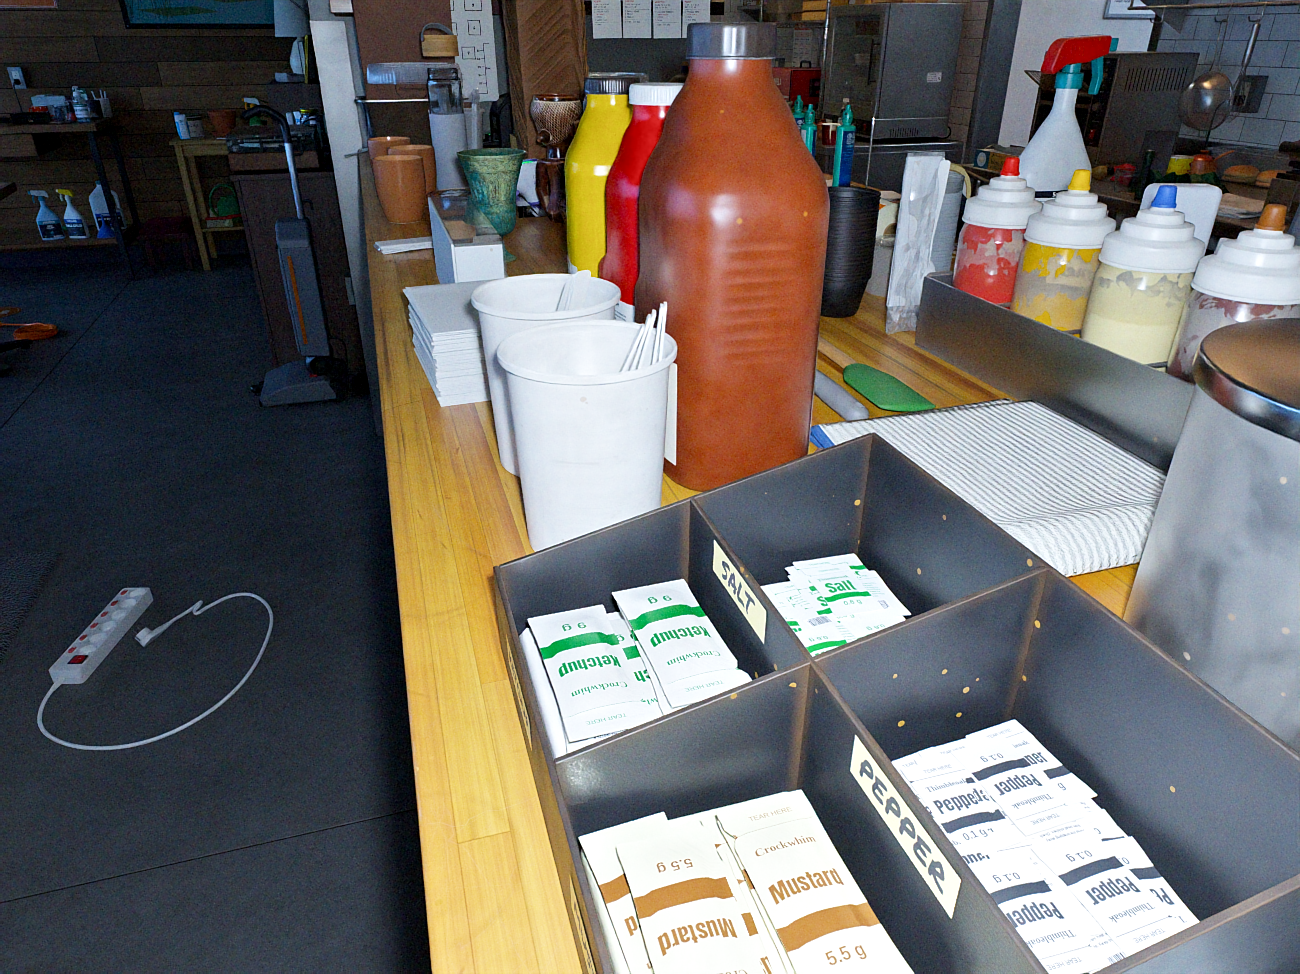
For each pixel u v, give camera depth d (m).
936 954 0.273
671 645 0.391
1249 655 0.351
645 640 0.399
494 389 0.616
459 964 0.306
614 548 0.452
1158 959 0.223
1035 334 0.742
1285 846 0.267
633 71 2.603
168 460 3.137
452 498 0.612
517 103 1.690
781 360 0.574
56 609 2.326
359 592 2.395
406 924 1.503
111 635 2.170
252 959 1.446
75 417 3.489
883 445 0.459
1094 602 0.330
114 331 4.496
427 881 0.336
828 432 0.674
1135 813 0.324
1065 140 1.161
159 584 2.431
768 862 0.293
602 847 0.320
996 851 0.309
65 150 5.497
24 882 1.578
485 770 0.386
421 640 0.469
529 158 1.702
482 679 0.440
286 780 1.793
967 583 0.405
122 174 5.588
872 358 0.874
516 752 0.396
